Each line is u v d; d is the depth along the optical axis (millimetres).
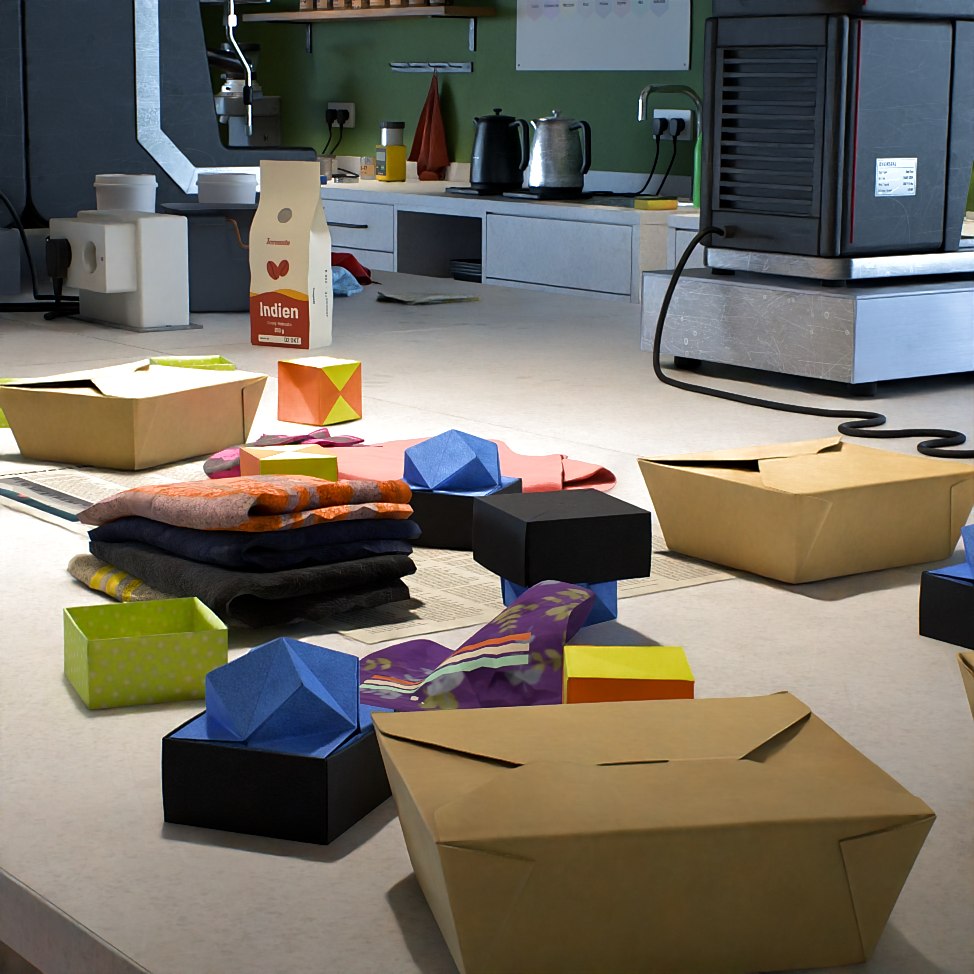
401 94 6990
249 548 1218
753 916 726
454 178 6771
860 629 1208
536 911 708
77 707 1044
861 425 1922
